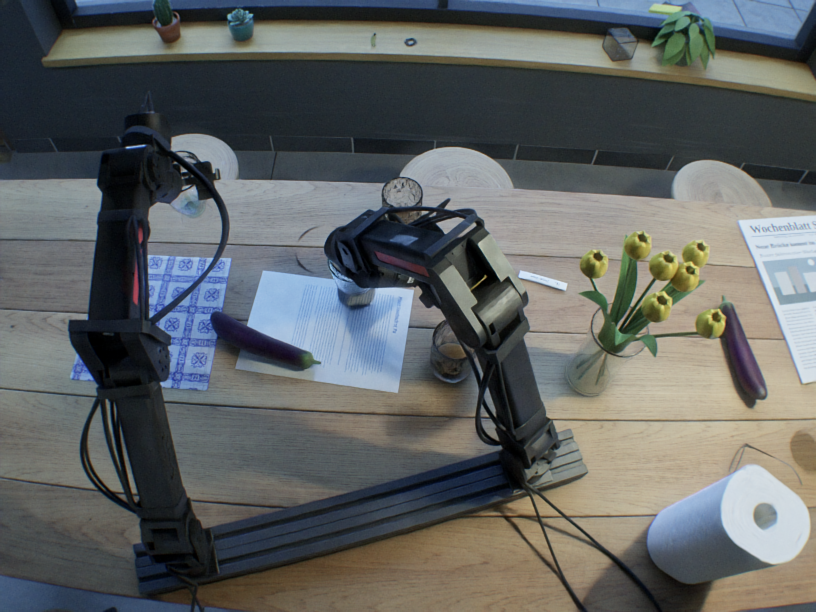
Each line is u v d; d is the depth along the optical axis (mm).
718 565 797
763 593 922
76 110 2150
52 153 2356
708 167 1762
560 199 1316
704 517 784
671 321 1177
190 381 1099
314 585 936
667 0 2943
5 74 1975
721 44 1966
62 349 1124
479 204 1305
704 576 860
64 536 954
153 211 1285
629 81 1972
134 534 963
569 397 1098
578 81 1990
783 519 736
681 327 1170
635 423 1075
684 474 1028
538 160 2345
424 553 964
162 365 747
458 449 1050
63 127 2227
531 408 837
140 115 822
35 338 1133
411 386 1104
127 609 1554
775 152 2202
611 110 2093
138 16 1962
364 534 939
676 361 1134
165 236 1254
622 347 942
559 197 1319
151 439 756
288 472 1025
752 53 1981
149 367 716
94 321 669
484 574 948
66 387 1086
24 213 1282
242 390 1094
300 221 1276
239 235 1257
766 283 1215
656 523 964
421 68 1979
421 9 1943
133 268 714
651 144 2226
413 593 933
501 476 987
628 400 1096
